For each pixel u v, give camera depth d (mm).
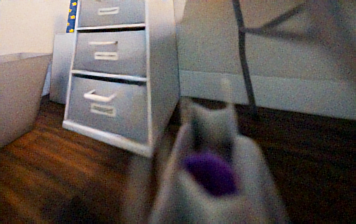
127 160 338
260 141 375
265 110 508
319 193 256
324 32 106
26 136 433
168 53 571
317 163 310
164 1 627
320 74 503
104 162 336
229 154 256
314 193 256
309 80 500
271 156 331
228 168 162
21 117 437
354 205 237
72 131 446
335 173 288
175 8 784
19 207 256
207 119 272
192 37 710
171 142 385
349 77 88
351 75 86
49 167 329
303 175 287
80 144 393
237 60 611
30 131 455
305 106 488
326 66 501
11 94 420
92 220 233
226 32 654
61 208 251
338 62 94
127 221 230
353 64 87
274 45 573
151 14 468
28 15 721
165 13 614
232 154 255
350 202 241
